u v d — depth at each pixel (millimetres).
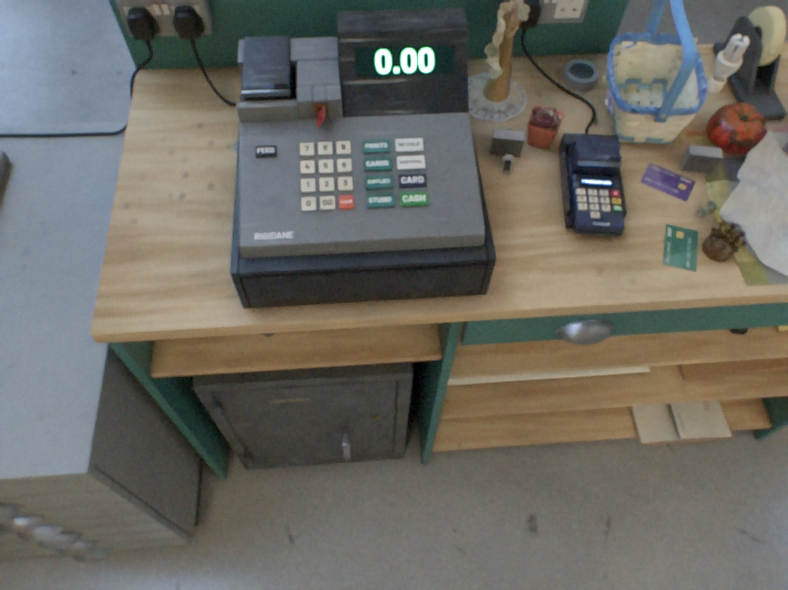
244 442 1583
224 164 1147
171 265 1037
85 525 1342
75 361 1109
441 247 932
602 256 1065
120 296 1006
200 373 1192
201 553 1678
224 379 1282
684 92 1166
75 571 1650
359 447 1692
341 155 953
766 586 1668
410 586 1649
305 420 1482
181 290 1014
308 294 961
